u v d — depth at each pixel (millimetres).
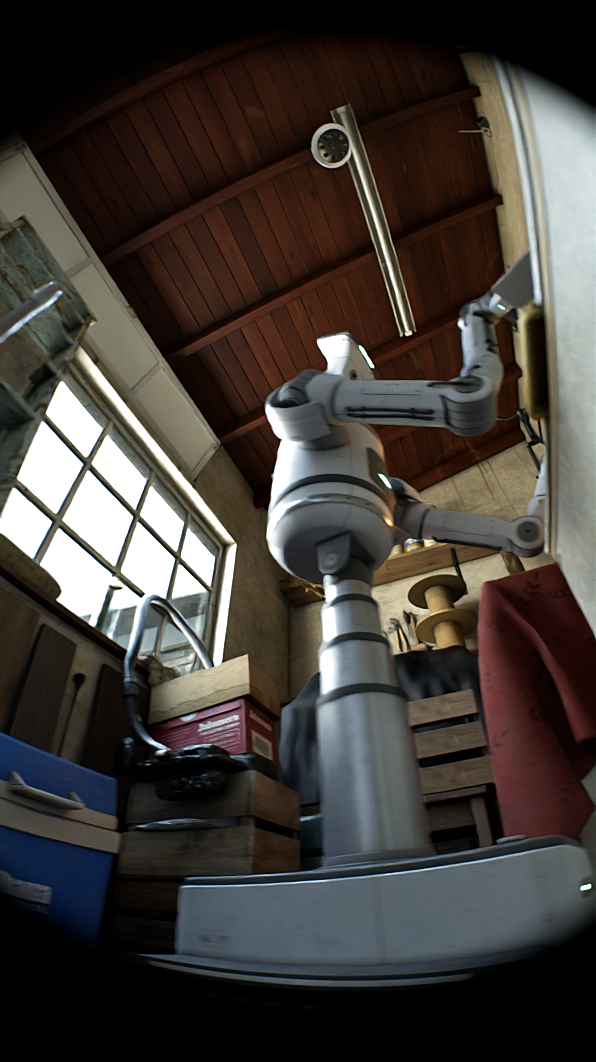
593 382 555
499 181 2236
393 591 3060
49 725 1118
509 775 853
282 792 1199
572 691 902
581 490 725
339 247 2412
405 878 435
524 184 517
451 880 411
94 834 678
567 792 758
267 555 3210
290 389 998
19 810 571
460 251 2585
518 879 380
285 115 1930
